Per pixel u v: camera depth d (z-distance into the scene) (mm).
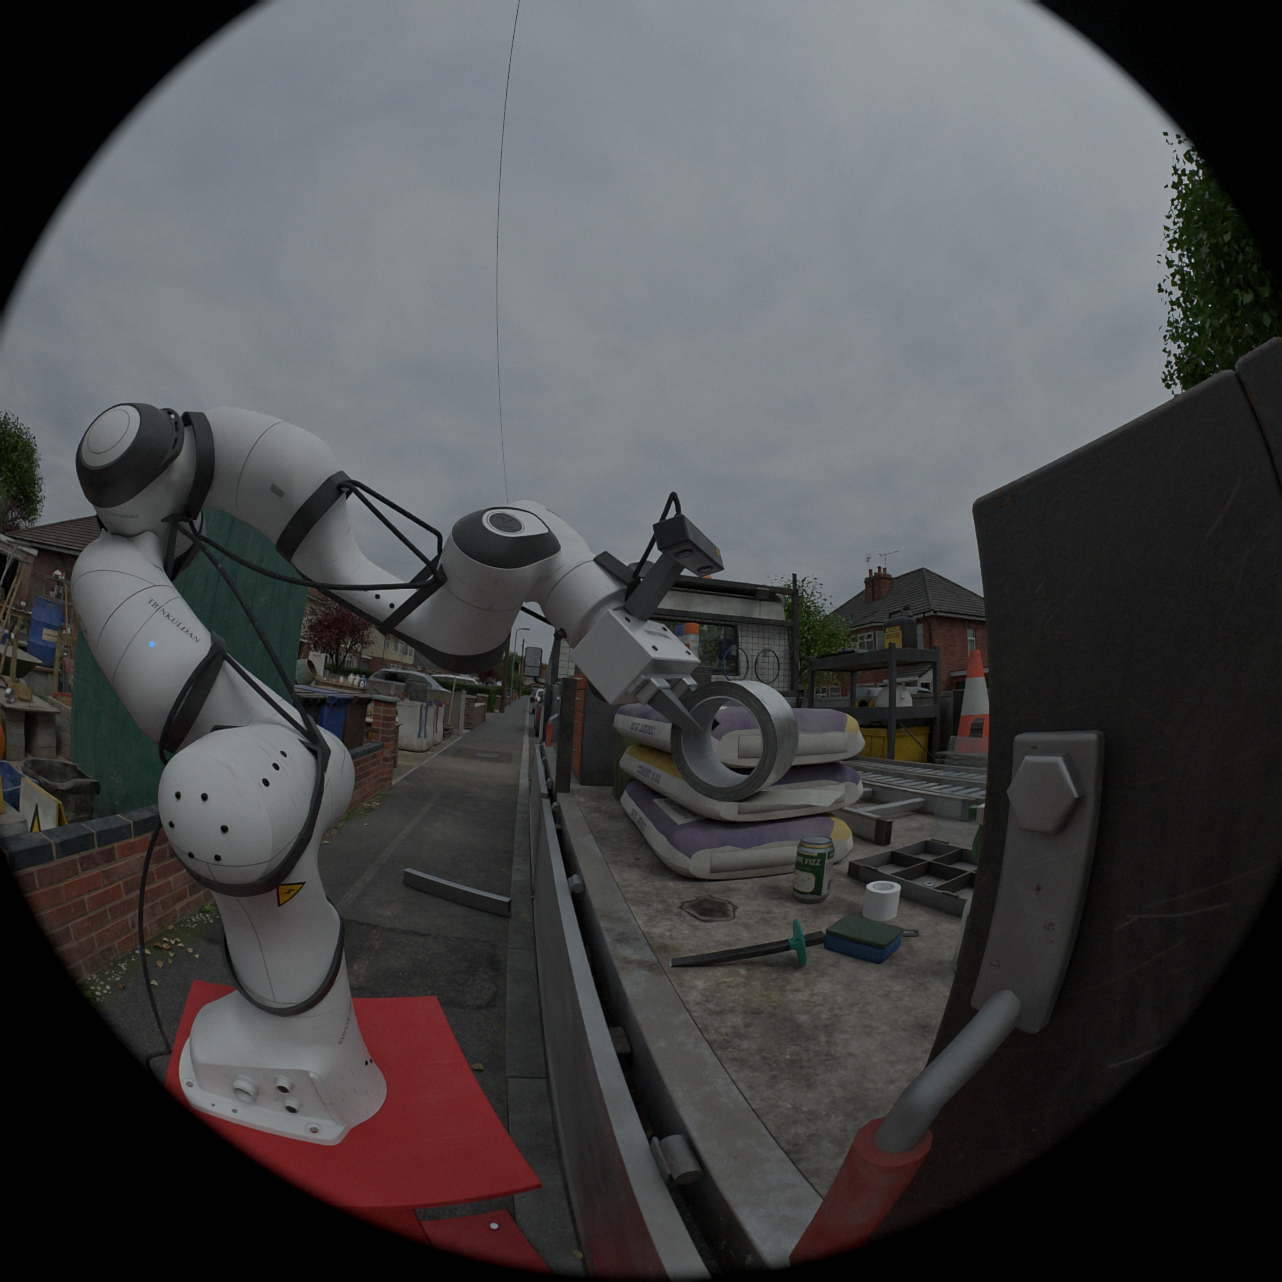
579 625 452
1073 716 76
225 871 167
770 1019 341
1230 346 1625
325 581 404
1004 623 101
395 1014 358
